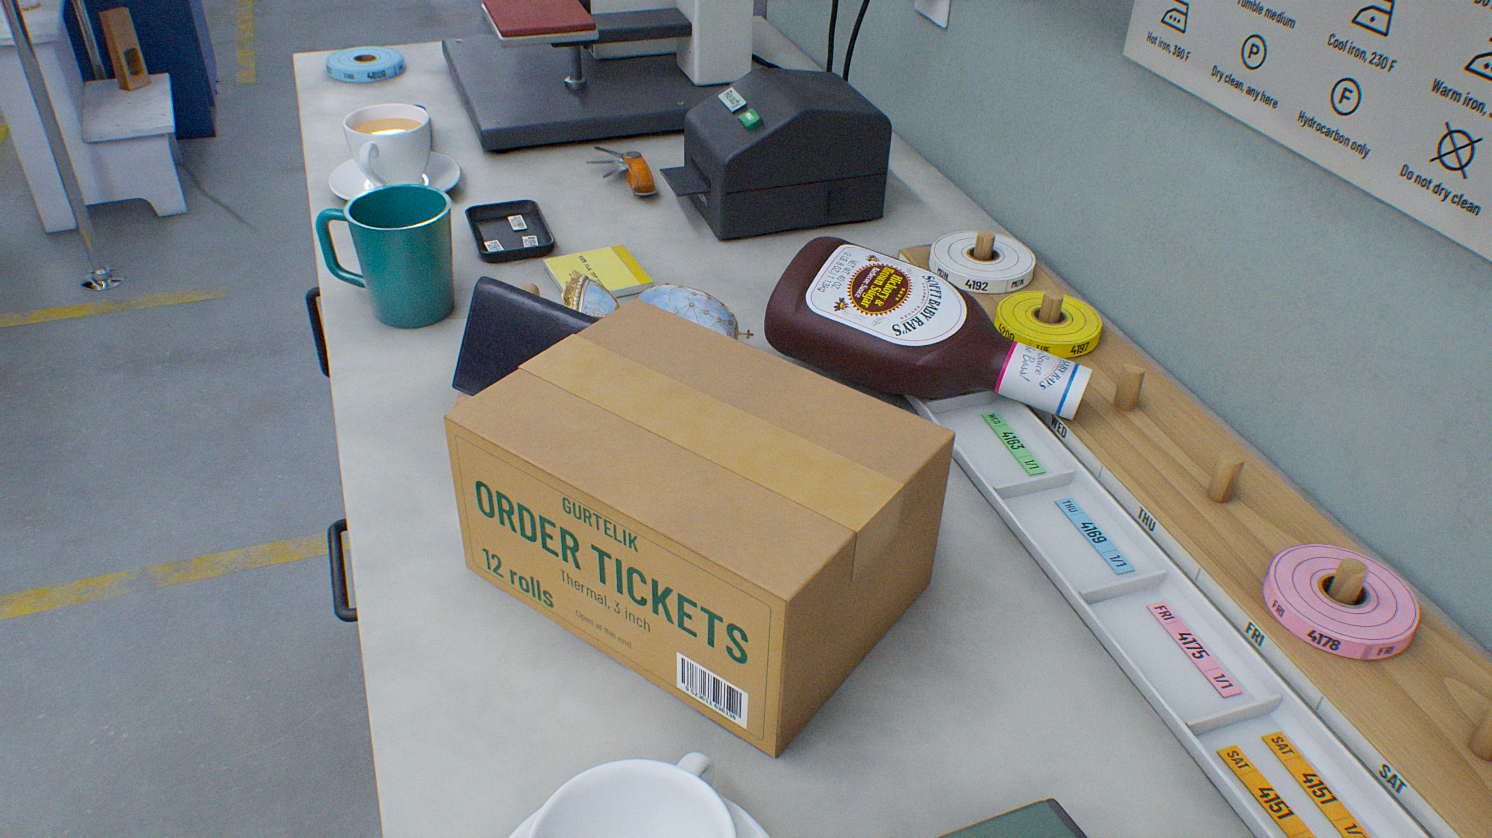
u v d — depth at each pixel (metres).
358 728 1.724
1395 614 0.676
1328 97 0.738
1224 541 0.744
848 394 0.684
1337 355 0.773
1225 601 0.709
